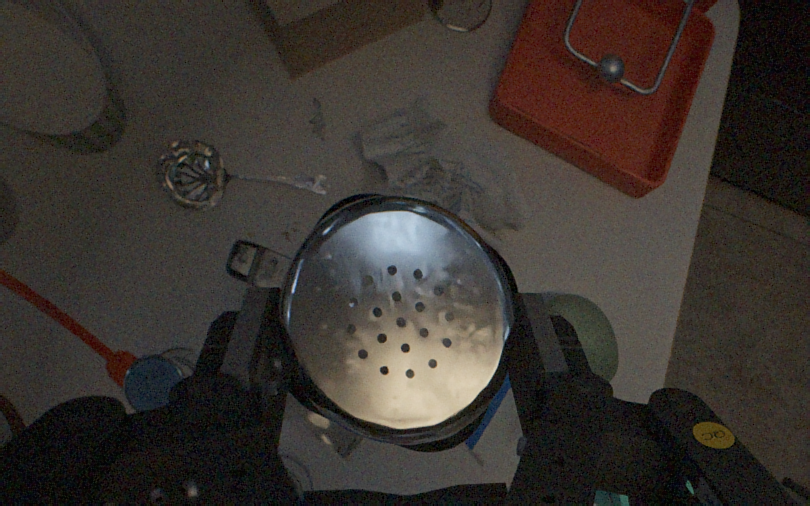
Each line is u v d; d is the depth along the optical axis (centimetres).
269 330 13.6
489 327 14.6
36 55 42.6
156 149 45.1
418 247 13.9
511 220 51.9
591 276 57.2
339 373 13.9
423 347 14.3
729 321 144.9
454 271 14.2
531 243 55.1
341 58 48.2
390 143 46.5
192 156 45.8
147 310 46.4
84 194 44.2
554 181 55.0
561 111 53.8
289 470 49.9
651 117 56.4
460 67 51.1
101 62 43.7
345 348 13.9
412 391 14.4
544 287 56.0
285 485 9.3
